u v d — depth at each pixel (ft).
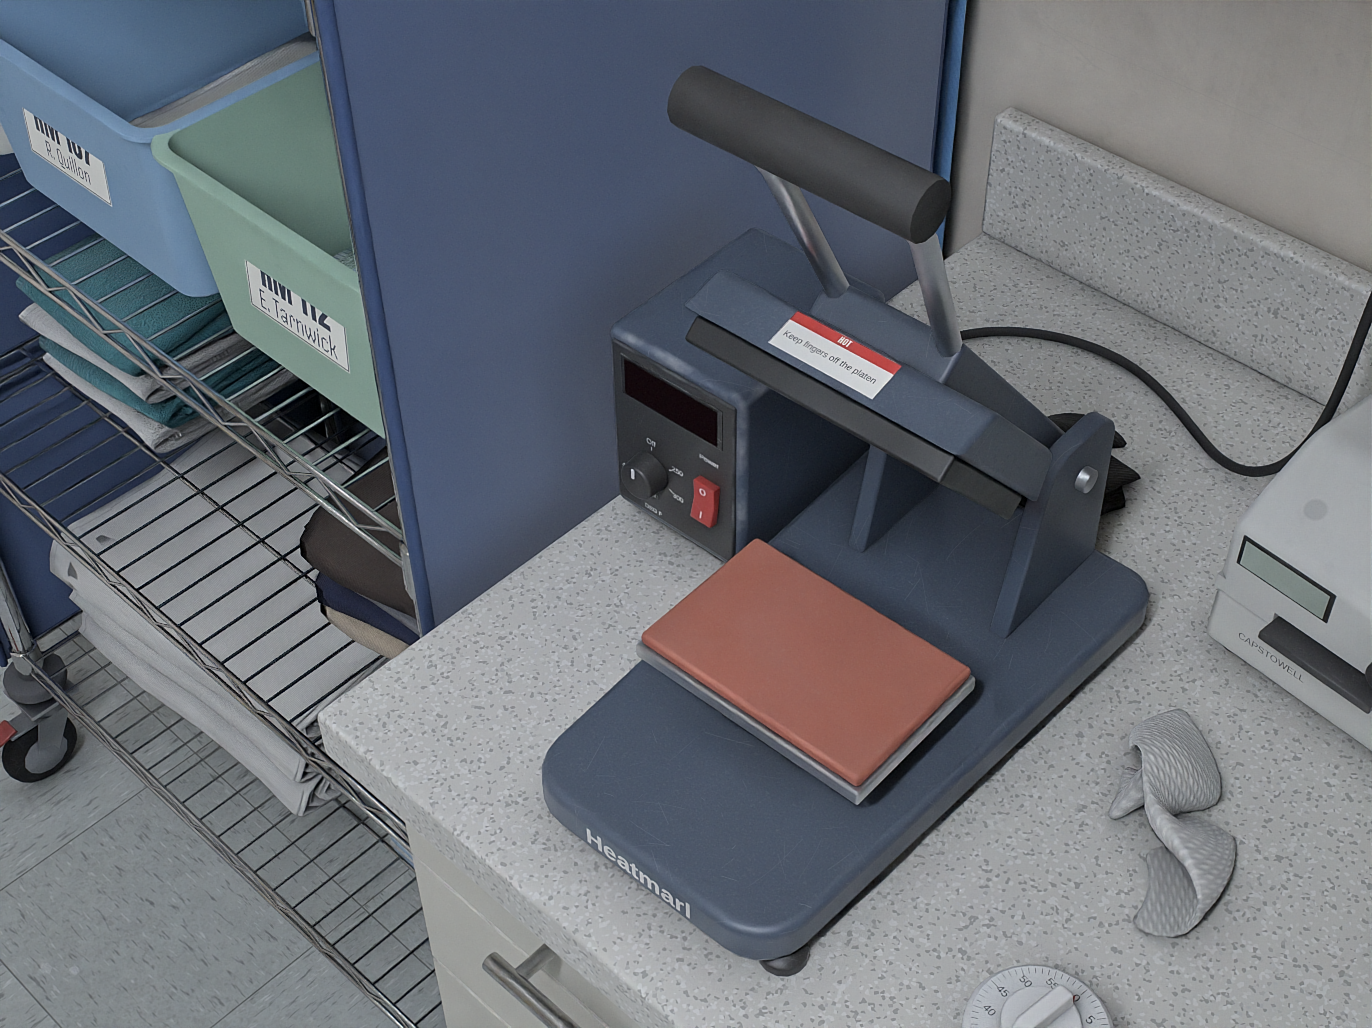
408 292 3.161
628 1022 3.475
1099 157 4.118
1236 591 3.395
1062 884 3.164
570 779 3.171
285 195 4.106
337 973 6.415
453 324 3.284
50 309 5.551
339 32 2.771
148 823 6.871
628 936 3.102
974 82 4.327
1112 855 3.204
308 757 4.877
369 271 3.073
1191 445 3.934
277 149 4.036
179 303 5.487
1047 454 2.869
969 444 2.621
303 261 3.605
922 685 3.117
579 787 3.158
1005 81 4.258
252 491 6.361
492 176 3.183
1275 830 3.237
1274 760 3.344
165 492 6.401
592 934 3.105
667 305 3.505
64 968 6.442
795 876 3.027
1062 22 4.054
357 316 3.577
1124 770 3.297
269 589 6.041
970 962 3.059
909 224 2.300
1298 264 3.860
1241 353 4.095
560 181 3.328
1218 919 3.111
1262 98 3.795
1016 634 3.391
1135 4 3.894
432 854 3.761
